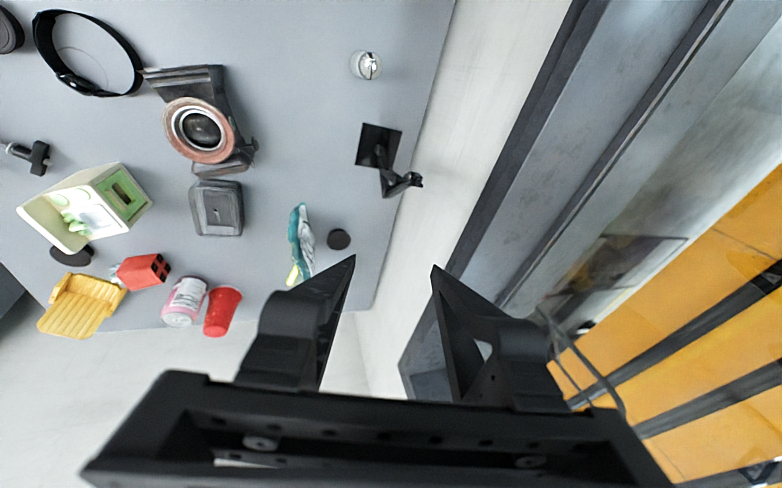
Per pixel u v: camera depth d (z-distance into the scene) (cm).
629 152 28.5
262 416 6.0
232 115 36.8
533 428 6.7
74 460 58.0
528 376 8.0
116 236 44.8
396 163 51.5
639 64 21.4
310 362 8.2
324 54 36.6
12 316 80.5
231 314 56.9
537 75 24.8
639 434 173.9
